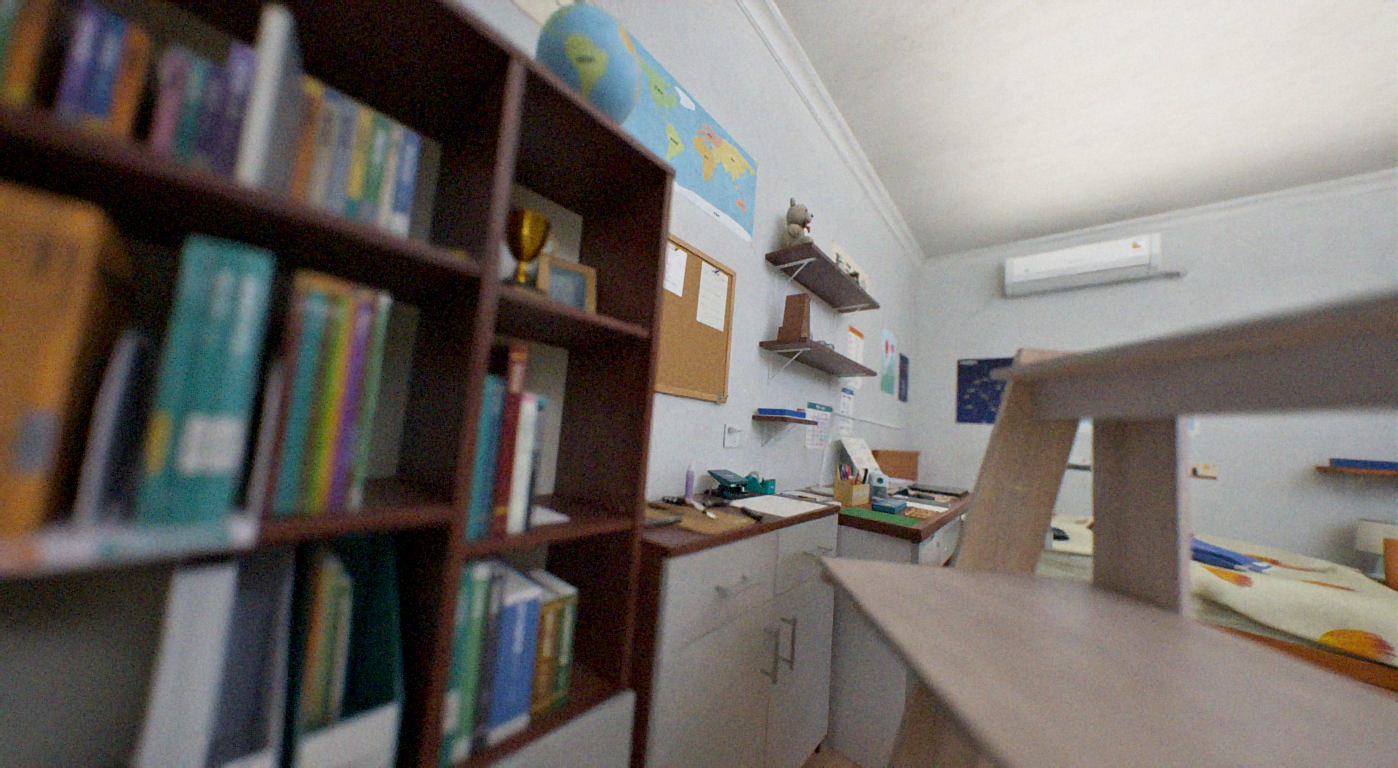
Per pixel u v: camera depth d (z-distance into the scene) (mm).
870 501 1639
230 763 505
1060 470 798
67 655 464
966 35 1632
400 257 487
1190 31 1551
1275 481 2323
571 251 956
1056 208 2723
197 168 352
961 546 792
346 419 449
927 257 3573
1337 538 2174
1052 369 681
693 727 762
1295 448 2292
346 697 632
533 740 584
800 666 1100
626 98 770
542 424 620
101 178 354
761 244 1643
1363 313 355
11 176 363
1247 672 467
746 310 1564
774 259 1659
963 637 499
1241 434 2420
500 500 568
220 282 361
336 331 441
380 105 664
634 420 765
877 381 2809
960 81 1838
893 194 2709
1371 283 2193
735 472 1516
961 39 1650
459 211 632
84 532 322
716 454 1426
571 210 951
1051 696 391
